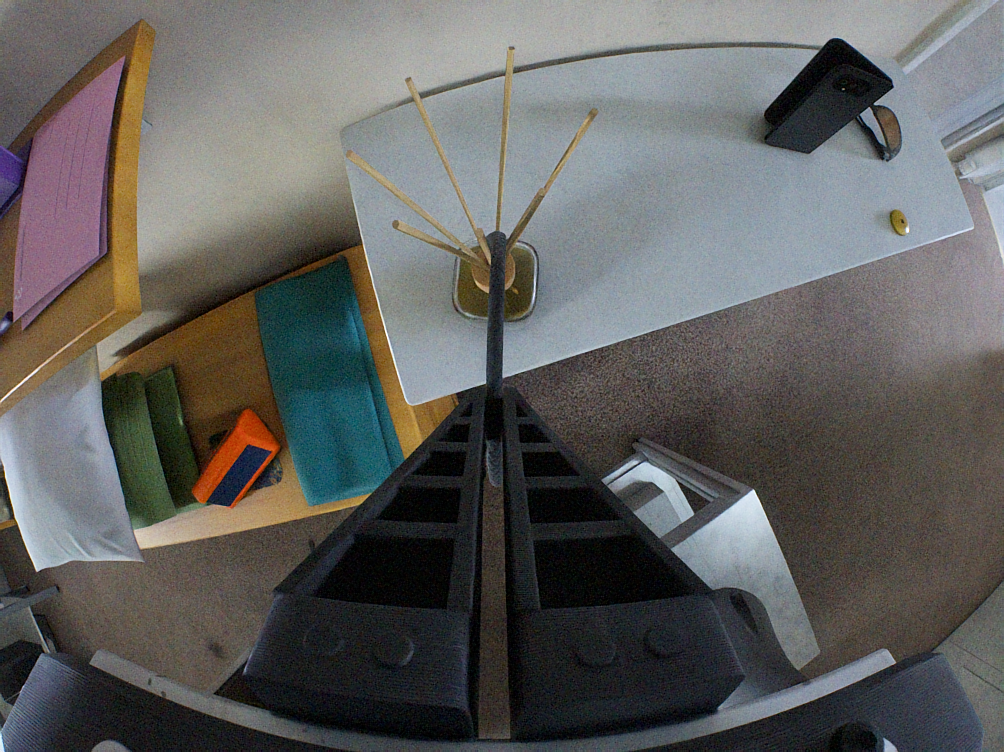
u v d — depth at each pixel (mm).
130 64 155
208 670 1183
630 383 1167
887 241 368
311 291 641
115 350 699
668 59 378
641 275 374
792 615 538
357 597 56
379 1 253
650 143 376
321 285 640
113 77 148
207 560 1189
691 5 321
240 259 614
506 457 80
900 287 1147
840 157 371
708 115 375
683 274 373
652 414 1164
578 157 378
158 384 647
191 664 1185
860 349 1149
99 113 147
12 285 155
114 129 154
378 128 383
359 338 651
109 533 448
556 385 1172
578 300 375
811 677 1126
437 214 380
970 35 579
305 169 459
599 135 378
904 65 395
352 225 666
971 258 1135
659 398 1164
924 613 1112
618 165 377
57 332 152
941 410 1132
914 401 1138
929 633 1106
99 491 448
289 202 518
